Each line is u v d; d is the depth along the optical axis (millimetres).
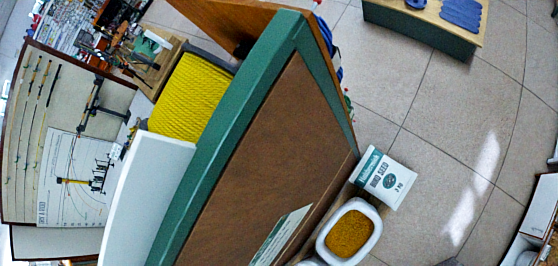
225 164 222
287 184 412
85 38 3678
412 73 1596
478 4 1075
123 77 3754
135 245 184
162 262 200
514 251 822
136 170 154
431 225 1293
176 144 180
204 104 306
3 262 1107
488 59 1287
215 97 307
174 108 310
